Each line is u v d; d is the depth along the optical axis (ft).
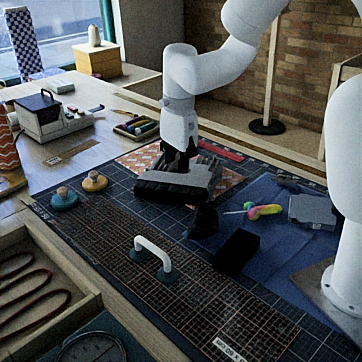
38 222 3.093
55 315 2.254
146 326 2.231
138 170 3.689
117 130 4.414
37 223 3.083
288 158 3.803
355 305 2.209
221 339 2.132
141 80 10.346
